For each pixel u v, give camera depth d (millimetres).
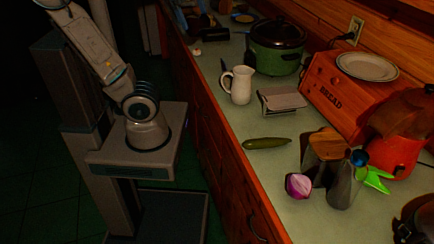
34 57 747
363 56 1033
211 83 1239
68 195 1824
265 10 1844
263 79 1272
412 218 667
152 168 916
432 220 636
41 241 1589
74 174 1956
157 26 3059
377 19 1049
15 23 2177
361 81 931
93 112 906
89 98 877
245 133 997
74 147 951
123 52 3361
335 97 993
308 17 1451
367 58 1028
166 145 971
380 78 914
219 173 1349
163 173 930
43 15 4233
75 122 894
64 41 763
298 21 1545
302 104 995
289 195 801
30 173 1956
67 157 2075
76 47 734
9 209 1740
